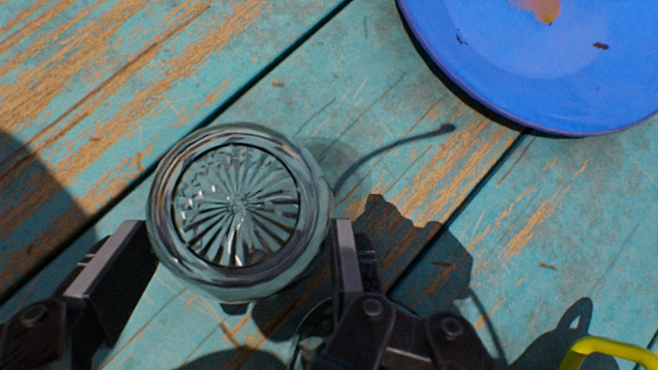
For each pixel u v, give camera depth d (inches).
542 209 8.70
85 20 7.54
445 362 2.89
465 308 8.00
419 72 8.70
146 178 7.39
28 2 7.39
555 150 9.01
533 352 8.12
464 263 8.16
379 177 8.13
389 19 8.77
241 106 7.83
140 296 4.52
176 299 7.05
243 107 7.84
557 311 8.37
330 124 8.12
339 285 3.67
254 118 7.84
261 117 7.87
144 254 4.63
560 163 8.98
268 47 8.14
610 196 9.09
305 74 8.19
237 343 7.12
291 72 8.14
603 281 8.70
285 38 8.24
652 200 9.29
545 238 8.60
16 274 6.64
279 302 7.36
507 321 8.13
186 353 6.93
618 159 9.30
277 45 8.18
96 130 7.25
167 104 7.57
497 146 8.76
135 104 7.46
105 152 7.22
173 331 6.95
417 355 3.15
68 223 6.92
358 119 8.25
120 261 4.05
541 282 8.41
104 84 7.41
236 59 7.97
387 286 7.81
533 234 8.56
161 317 6.95
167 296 7.03
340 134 8.12
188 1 7.98
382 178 8.14
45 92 7.19
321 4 8.52
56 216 6.90
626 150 9.39
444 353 2.96
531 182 8.76
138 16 7.74
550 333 8.26
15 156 6.93
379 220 7.98
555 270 8.52
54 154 7.05
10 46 7.21
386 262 7.87
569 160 9.04
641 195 9.26
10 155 6.92
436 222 8.20
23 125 7.04
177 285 7.09
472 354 2.96
